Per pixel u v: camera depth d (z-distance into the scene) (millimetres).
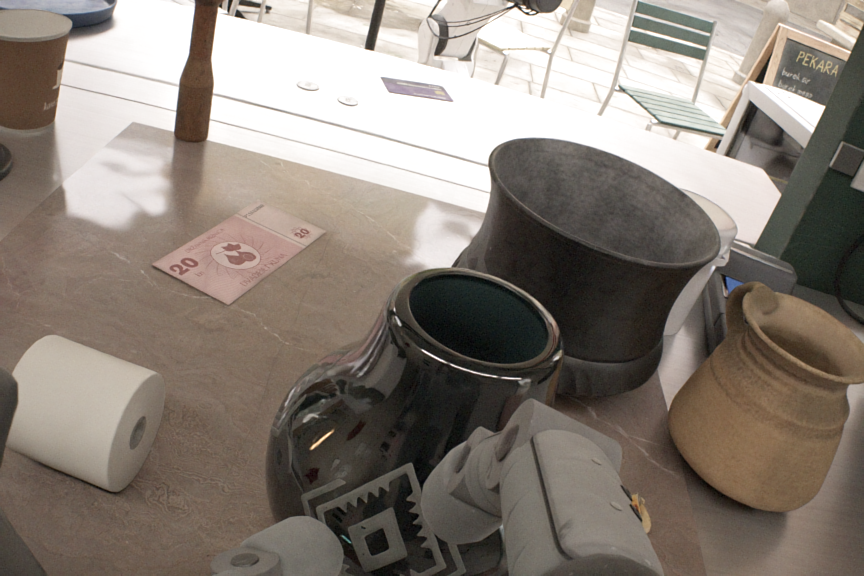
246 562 200
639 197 505
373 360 283
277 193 619
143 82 744
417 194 682
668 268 393
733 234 543
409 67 991
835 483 489
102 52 788
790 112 1670
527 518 119
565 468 128
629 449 466
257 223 572
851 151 661
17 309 427
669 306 441
